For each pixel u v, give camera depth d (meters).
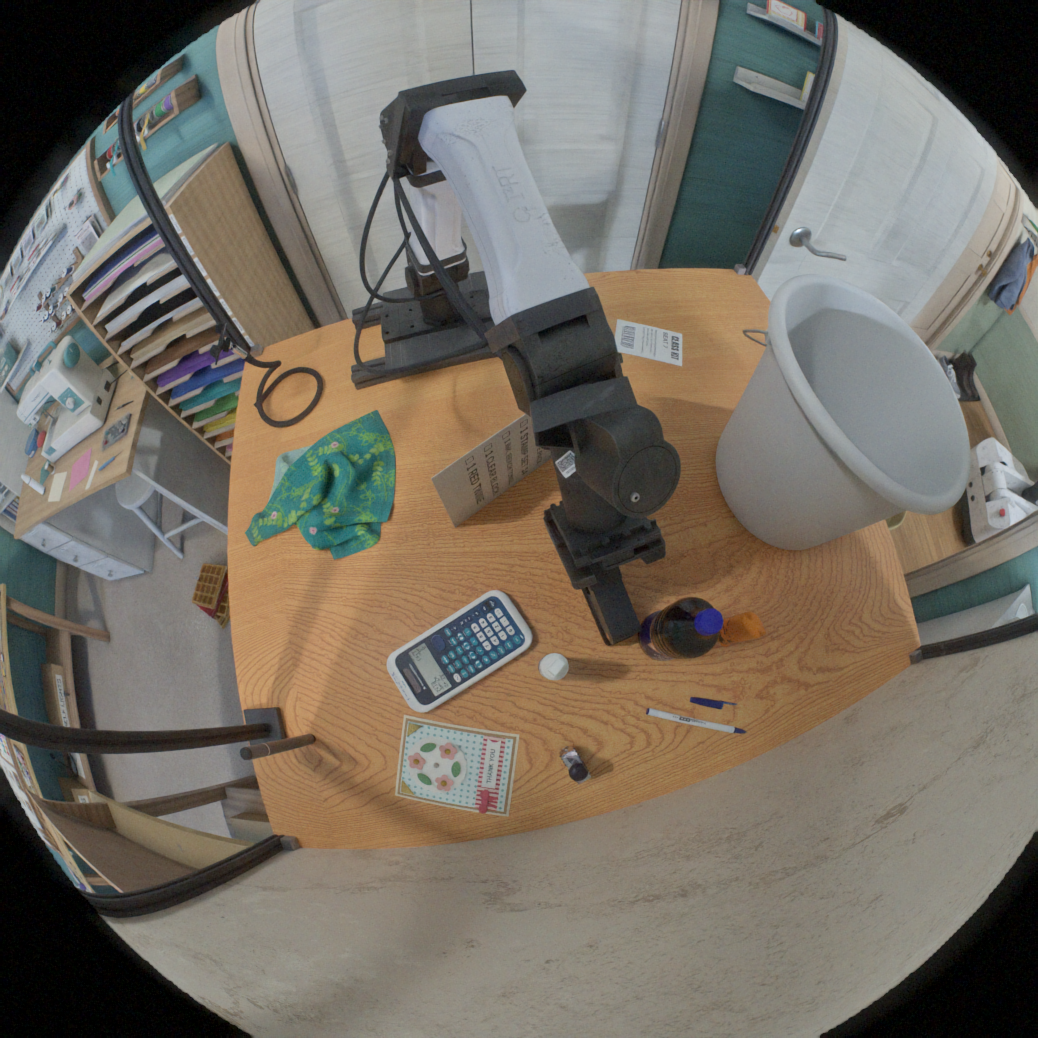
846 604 0.526
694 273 0.737
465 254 0.479
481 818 0.437
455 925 0.227
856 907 0.108
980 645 0.347
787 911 0.144
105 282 0.423
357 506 0.560
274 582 0.527
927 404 0.374
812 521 0.428
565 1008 0.112
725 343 0.674
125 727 1.122
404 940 0.201
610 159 0.845
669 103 0.665
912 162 0.382
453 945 0.196
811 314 0.418
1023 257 0.587
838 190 0.541
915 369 0.377
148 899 0.113
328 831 0.417
